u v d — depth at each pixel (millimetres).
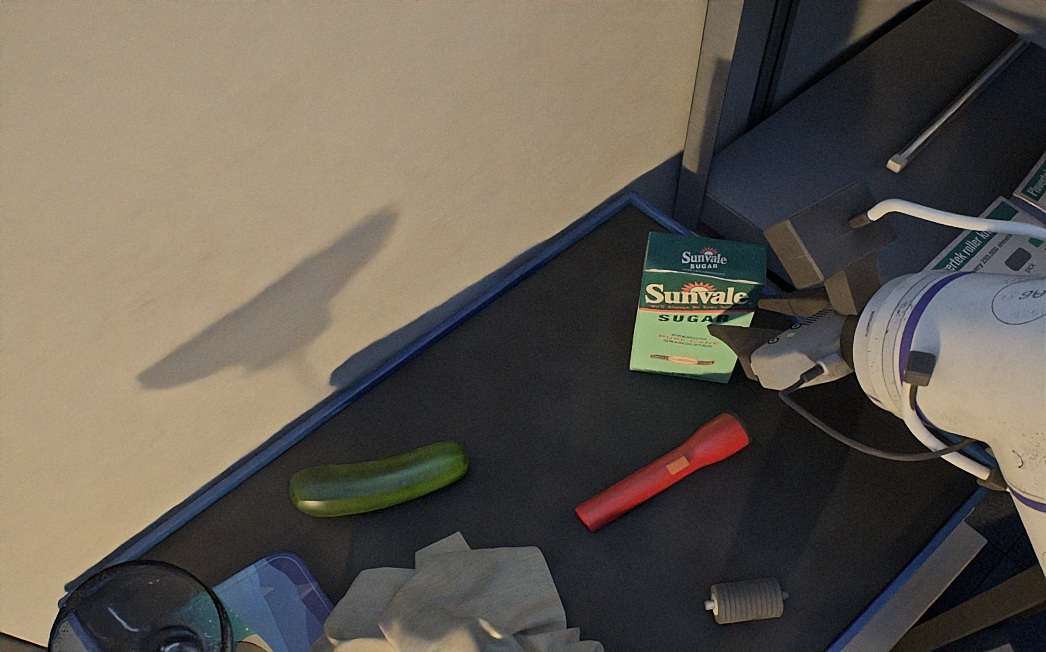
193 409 676
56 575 697
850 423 780
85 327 537
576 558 727
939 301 464
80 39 402
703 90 832
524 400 805
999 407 417
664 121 879
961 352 436
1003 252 836
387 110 593
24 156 424
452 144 670
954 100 1002
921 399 471
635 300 856
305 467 777
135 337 575
